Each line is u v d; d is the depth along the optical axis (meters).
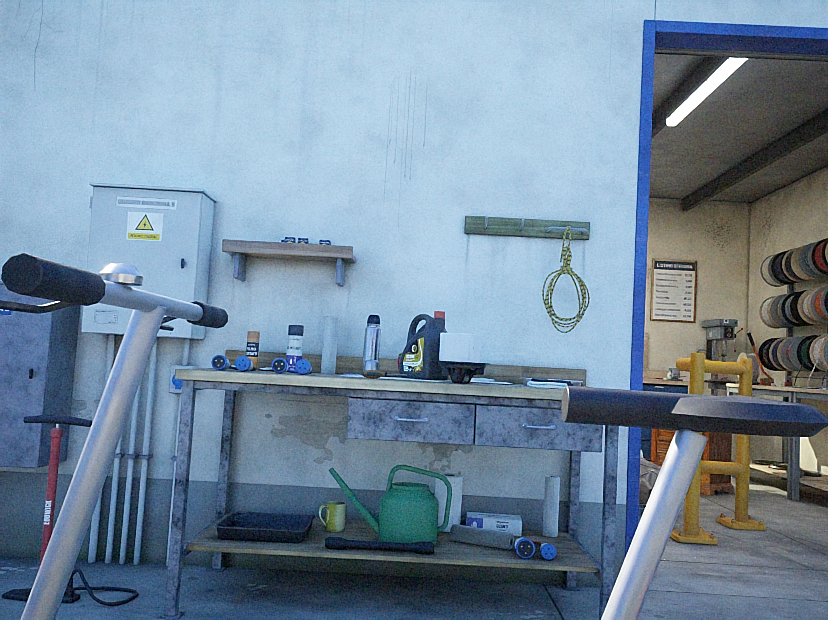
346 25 3.513
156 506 3.355
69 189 3.456
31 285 0.565
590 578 3.338
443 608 2.928
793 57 3.814
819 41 3.533
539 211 3.454
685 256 8.635
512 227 3.429
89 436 0.819
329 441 3.380
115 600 2.827
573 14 3.519
